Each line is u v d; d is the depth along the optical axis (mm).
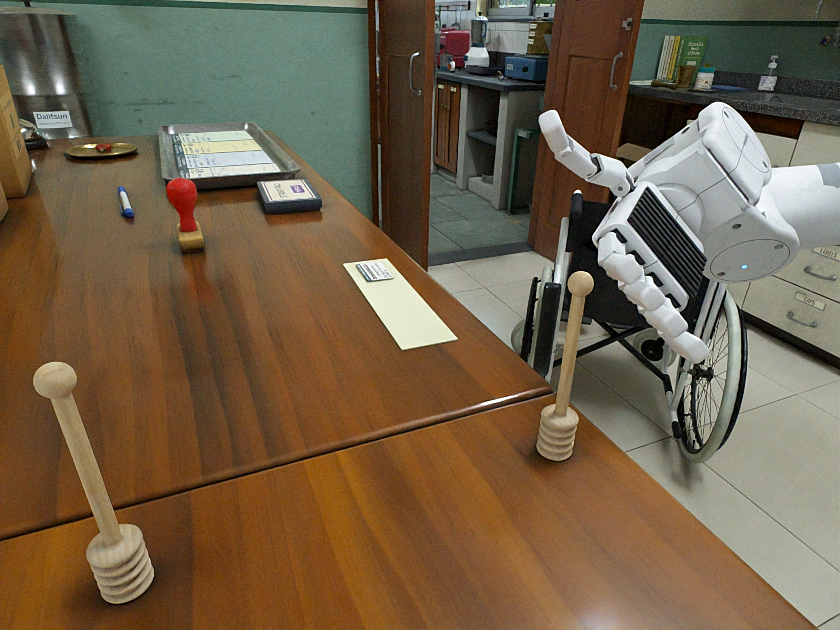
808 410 1884
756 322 2405
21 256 549
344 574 241
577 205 1307
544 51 3572
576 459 309
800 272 2113
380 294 489
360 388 364
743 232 474
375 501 278
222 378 370
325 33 2231
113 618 221
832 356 2135
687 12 2888
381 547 254
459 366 391
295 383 367
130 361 386
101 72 1989
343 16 2230
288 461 306
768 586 241
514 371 387
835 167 495
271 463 303
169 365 383
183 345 407
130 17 1953
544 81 3713
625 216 380
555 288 1262
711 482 1572
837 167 494
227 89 2177
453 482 291
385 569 244
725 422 1371
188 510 270
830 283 2019
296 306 467
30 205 696
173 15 2001
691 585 240
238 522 264
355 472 296
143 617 221
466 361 397
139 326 430
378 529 263
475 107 4032
